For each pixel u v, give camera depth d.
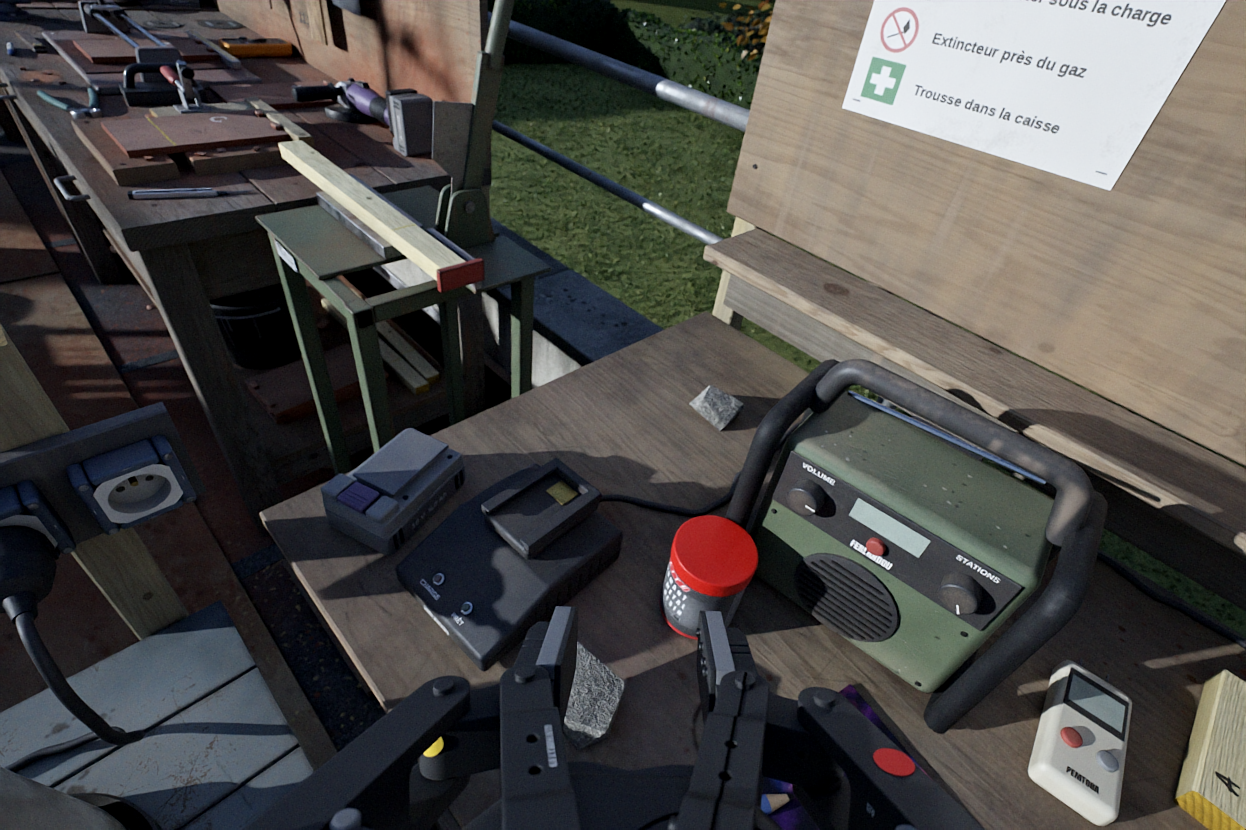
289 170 1.202
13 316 1.993
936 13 0.629
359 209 0.968
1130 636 0.640
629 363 0.886
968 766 0.513
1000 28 0.596
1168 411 0.623
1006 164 0.638
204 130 1.187
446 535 0.562
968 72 0.629
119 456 0.464
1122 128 0.562
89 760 0.511
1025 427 0.612
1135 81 0.544
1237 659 0.637
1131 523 0.694
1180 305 0.583
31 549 0.414
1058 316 0.659
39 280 2.157
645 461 0.736
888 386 0.482
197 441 1.716
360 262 0.923
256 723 0.550
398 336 1.819
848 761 0.127
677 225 1.441
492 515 0.557
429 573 0.544
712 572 0.513
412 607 0.551
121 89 1.342
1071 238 0.624
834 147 0.759
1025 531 0.459
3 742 0.512
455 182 0.943
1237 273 0.547
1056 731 0.520
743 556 0.530
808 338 0.905
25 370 0.416
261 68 1.682
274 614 1.368
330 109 1.441
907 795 0.116
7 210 2.478
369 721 1.230
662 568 0.622
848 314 0.722
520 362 1.138
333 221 1.010
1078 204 0.608
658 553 0.635
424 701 0.140
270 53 1.759
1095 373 0.656
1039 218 0.636
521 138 1.728
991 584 0.444
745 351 0.954
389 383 1.692
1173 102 0.533
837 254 0.813
